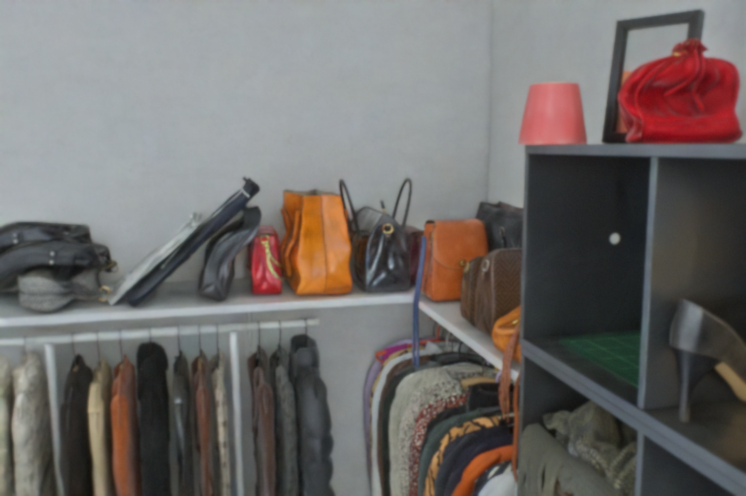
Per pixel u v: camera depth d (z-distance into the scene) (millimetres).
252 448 2396
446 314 1795
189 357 2300
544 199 1181
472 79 2386
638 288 1249
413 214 2407
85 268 2009
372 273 2021
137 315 1852
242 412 2369
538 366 1225
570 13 1862
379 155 2349
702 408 887
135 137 2162
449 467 1635
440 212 2429
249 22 2190
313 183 2311
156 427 1786
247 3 2181
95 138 2136
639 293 1251
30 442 1748
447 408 1832
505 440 1564
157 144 2180
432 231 1954
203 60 2175
